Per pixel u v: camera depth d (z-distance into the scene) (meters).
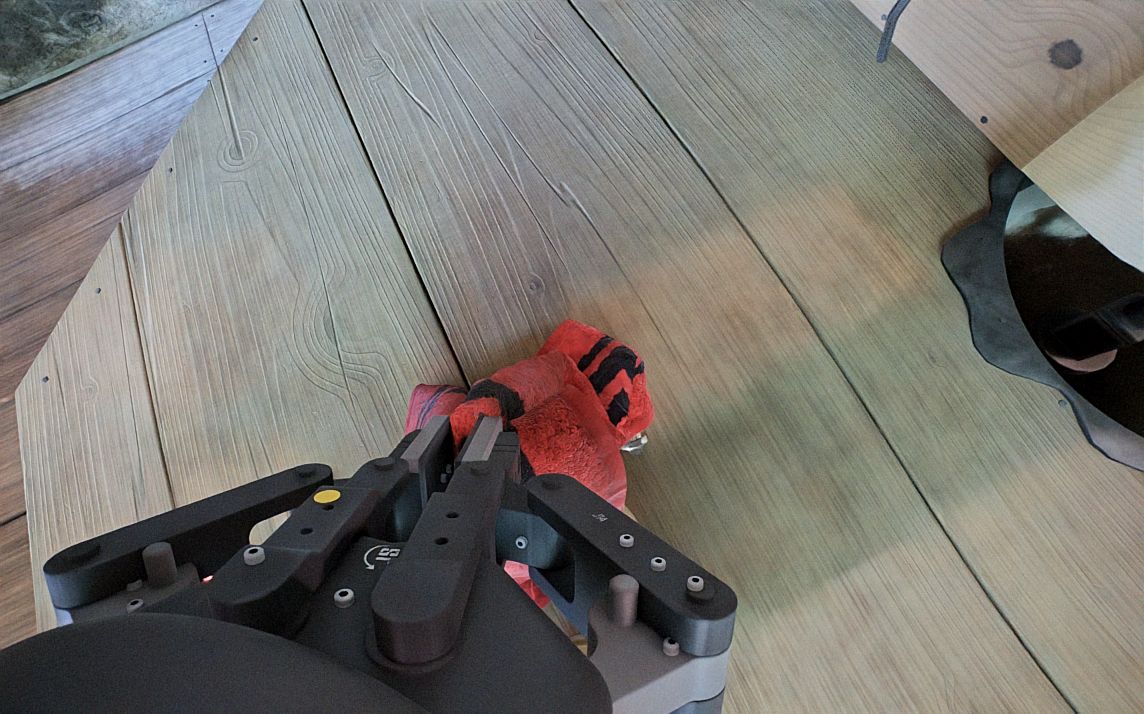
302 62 0.549
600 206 0.451
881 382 0.381
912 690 0.319
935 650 0.325
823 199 0.431
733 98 0.472
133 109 1.438
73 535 0.415
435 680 0.072
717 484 0.374
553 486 0.125
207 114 0.543
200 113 0.545
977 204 0.415
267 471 0.413
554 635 0.081
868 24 0.484
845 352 0.391
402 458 0.144
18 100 1.503
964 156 0.430
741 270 0.420
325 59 0.548
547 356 0.342
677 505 0.373
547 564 0.125
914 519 0.350
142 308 0.476
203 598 0.087
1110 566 0.328
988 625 0.325
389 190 0.481
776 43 0.487
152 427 0.437
